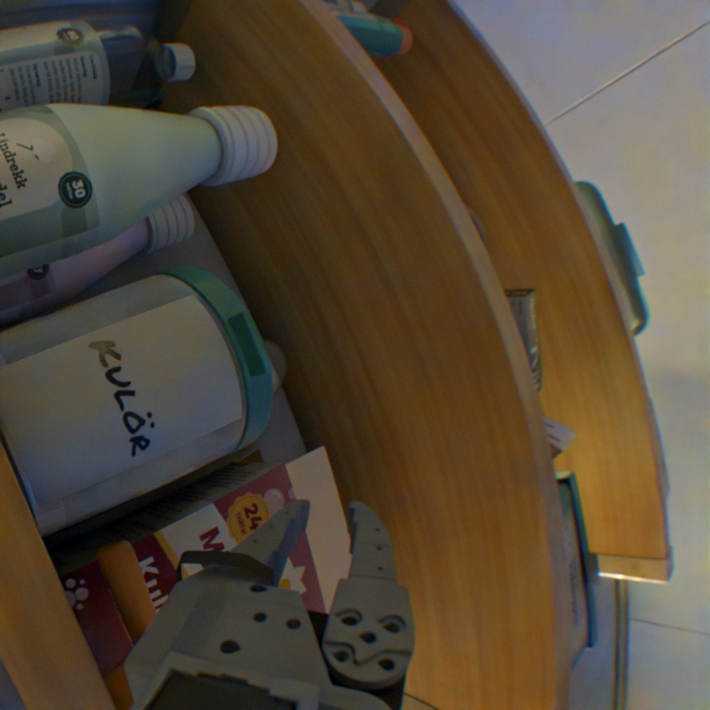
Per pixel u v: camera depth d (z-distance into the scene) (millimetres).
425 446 269
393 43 237
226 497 301
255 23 239
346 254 281
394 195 218
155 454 182
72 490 177
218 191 390
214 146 219
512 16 381
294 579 304
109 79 259
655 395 400
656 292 356
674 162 257
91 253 328
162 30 328
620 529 257
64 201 198
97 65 250
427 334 238
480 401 211
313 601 305
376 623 73
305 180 285
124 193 207
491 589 226
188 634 98
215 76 310
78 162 194
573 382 294
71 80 253
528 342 215
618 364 237
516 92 234
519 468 191
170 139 208
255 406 187
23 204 193
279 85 257
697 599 333
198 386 177
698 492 335
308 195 290
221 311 181
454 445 241
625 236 264
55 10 297
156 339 177
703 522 327
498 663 221
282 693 59
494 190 312
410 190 205
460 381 223
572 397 299
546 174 246
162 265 426
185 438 183
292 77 242
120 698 180
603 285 231
